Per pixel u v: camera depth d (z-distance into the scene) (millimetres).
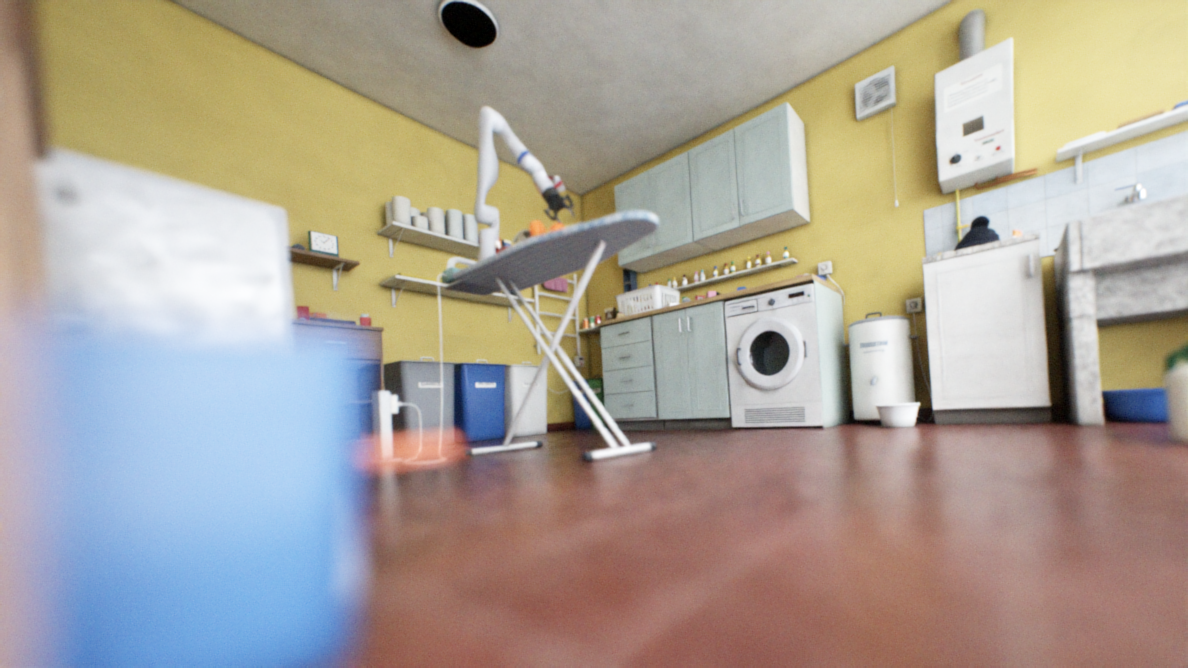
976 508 676
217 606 289
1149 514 618
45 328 243
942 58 2675
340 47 2732
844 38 2832
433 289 3271
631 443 2269
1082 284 1882
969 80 2416
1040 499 713
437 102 3189
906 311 2807
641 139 3739
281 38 2679
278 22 2581
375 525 788
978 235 2333
